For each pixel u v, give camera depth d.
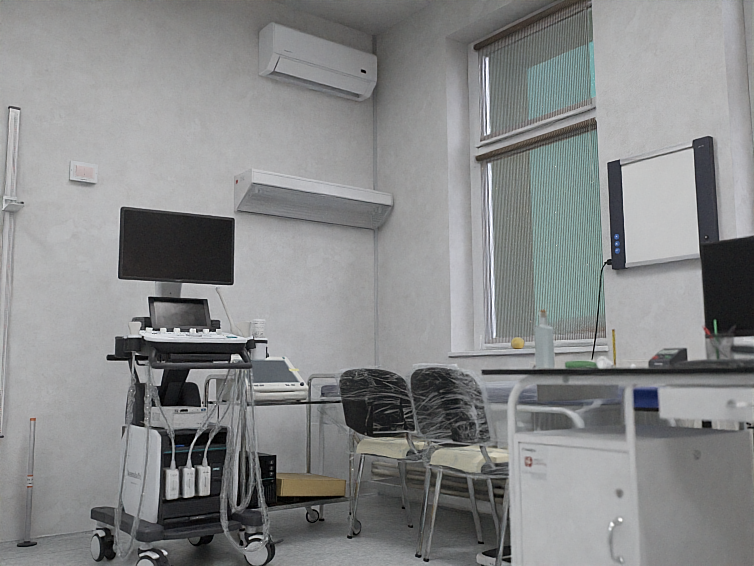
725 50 3.270
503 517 2.832
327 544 3.559
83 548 3.513
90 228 3.999
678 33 3.449
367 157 5.202
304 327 4.752
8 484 3.638
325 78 4.872
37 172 3.863
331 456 4.779
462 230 4.668
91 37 4.105
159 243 3.328
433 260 4.694
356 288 5.032
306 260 4.811
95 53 4.110
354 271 5.036
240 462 3.419
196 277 3.397
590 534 1.946
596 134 3.964
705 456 2.054
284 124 4.813
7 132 3.795
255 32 4.749
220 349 3.110
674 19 3.470
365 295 5.072
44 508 3.725
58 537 3.745
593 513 1.943
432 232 4.720
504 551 3.127
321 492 3.672
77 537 3.752
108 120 4.117
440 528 3.907
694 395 1.745
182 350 3.032
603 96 3.756
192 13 4.493
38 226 3.840
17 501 3.654
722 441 2.115
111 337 4.009
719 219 3.233
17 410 3.695
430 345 4.663
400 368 4.880
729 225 3.196
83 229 3.976
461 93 4.785
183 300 3.411
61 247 3.899
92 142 4.051
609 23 3.757
